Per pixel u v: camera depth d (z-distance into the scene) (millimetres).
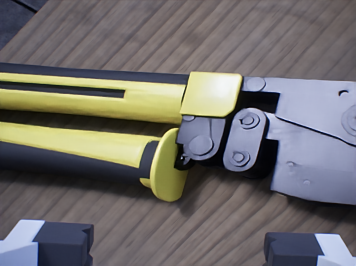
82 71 309
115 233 300
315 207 274
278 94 283
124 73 301
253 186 285
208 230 286
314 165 262
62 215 312
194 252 285
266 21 308
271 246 151
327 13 299
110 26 337
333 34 295
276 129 272
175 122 294
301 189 261
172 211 294
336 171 259
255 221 280
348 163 258
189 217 291
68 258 148
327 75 290
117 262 295
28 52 350
